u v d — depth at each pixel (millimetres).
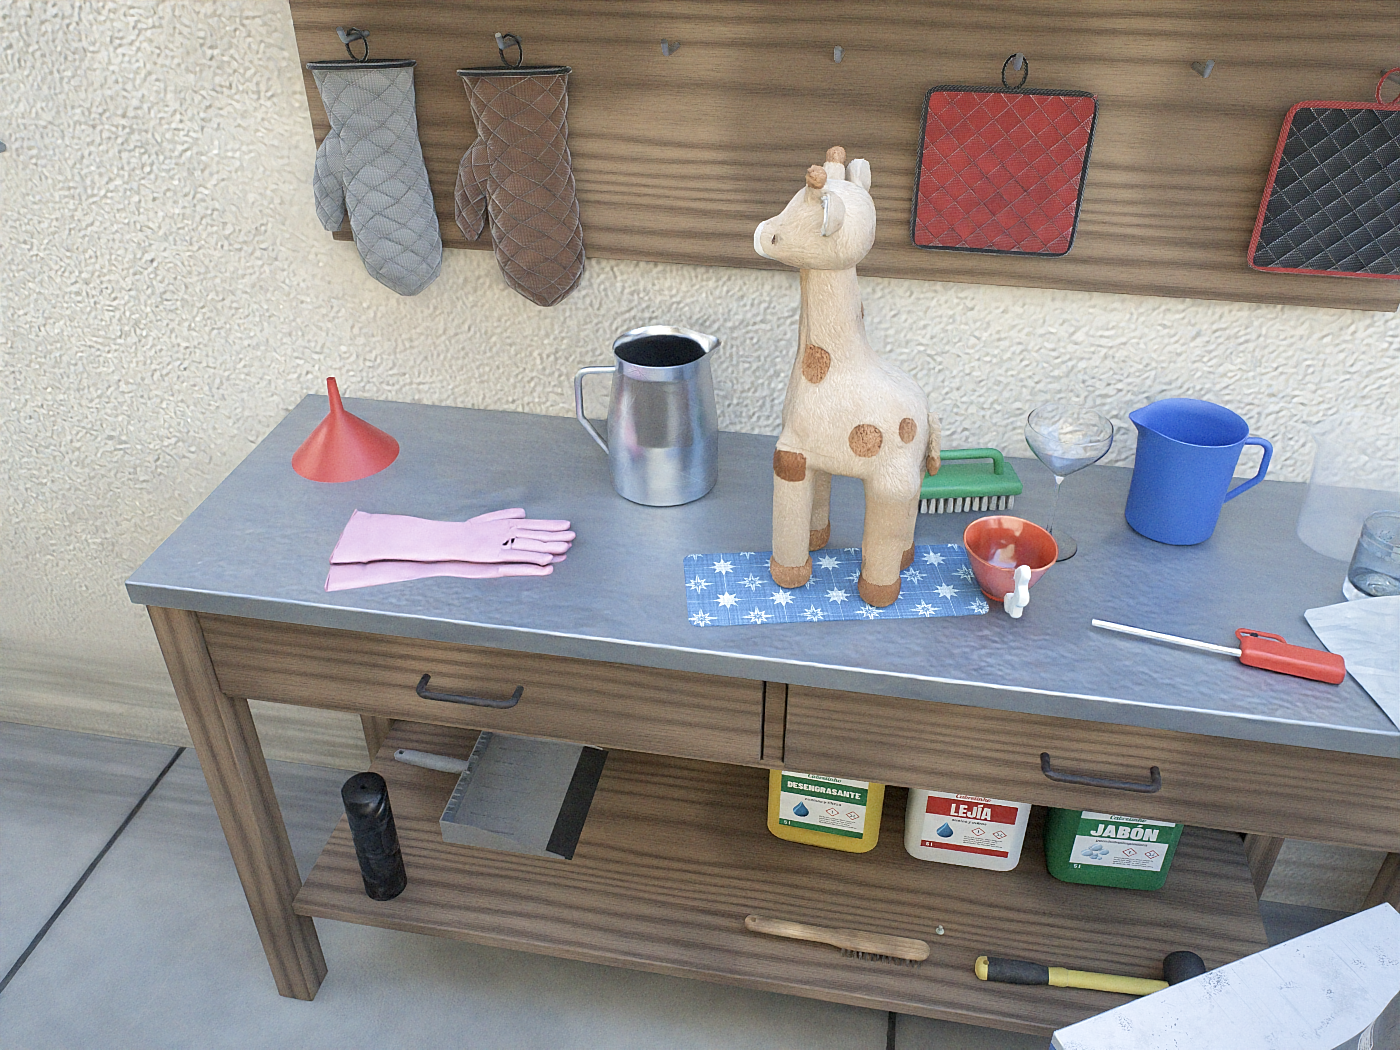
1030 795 1365
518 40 1411
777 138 1453
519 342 1708
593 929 1751
